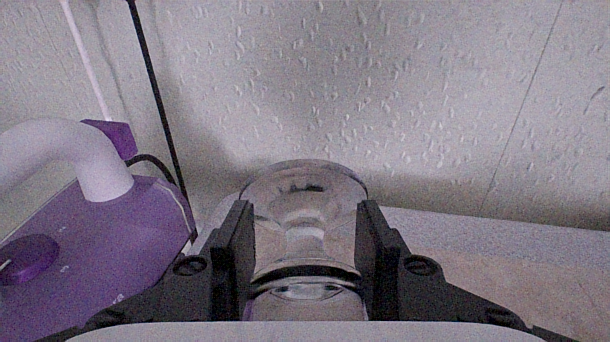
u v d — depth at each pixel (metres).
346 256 0.263
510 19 0.274
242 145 0.408
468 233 0.285
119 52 0.366
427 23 0.289
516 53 0.288
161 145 0.434
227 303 0.096
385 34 0.301
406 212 0.308
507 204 0.381
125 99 0.402
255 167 0.424
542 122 0.319
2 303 0.178
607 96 0.293
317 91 0.347
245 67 0.347
